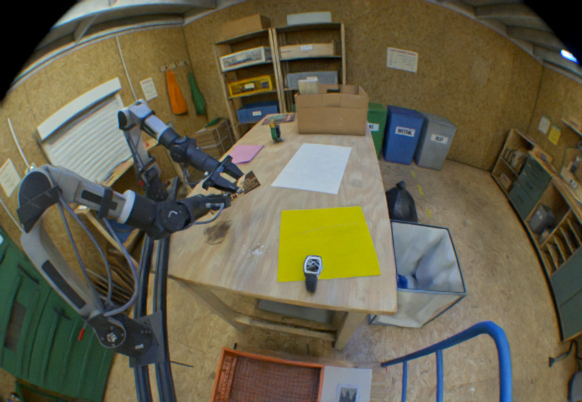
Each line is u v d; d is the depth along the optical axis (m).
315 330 1.226
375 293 0.430
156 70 1.372
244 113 2.247
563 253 0.817
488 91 1.315
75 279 0.182
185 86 1.974
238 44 1.660
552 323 0.792
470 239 1.524
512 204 1.737
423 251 1.108
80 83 0.541
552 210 1.116
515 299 1.080
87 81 0.606
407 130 1.946
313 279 0.396
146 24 0.735
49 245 0.126
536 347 0.759
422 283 1.179
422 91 1.795
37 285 0.454
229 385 0.874
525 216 1.441
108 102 0.984
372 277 0.455
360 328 1.202
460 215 1.723
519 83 0.872
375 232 0.536
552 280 0.938
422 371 0.969
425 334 1.109
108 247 1.488
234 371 0.933
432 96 1.796
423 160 2.209
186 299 1.425
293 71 1.990
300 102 0.857
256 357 0.874
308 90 0.818
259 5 1.145
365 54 1.614
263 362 0.974
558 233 0.922
